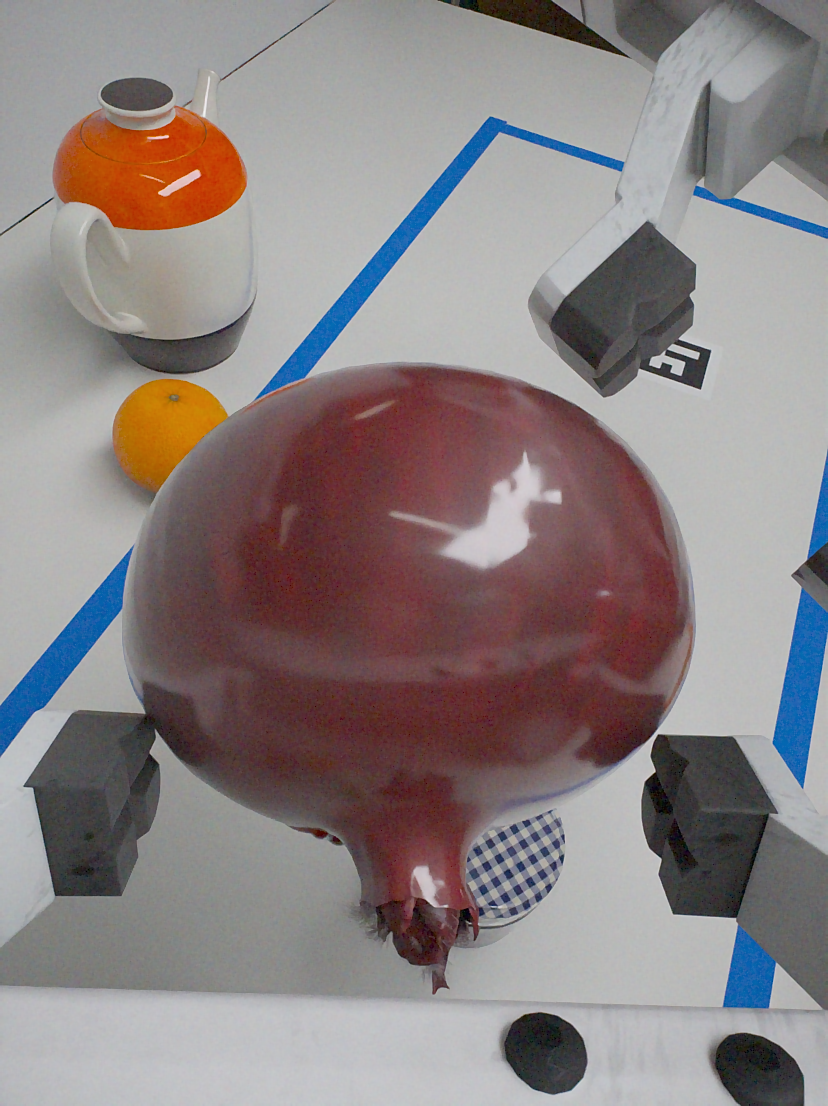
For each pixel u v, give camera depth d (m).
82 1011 0.057
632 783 0.442
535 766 0.087
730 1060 0.054
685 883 0.096
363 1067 0.053
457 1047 0.055
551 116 0.890
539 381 0.629
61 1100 0.050
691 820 0.094
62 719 0.101
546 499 0.080
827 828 0.089
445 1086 0.052
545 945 0.388
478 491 0.078
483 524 0.077
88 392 0.571
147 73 0.751
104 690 0.441
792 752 0.463
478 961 0.381
